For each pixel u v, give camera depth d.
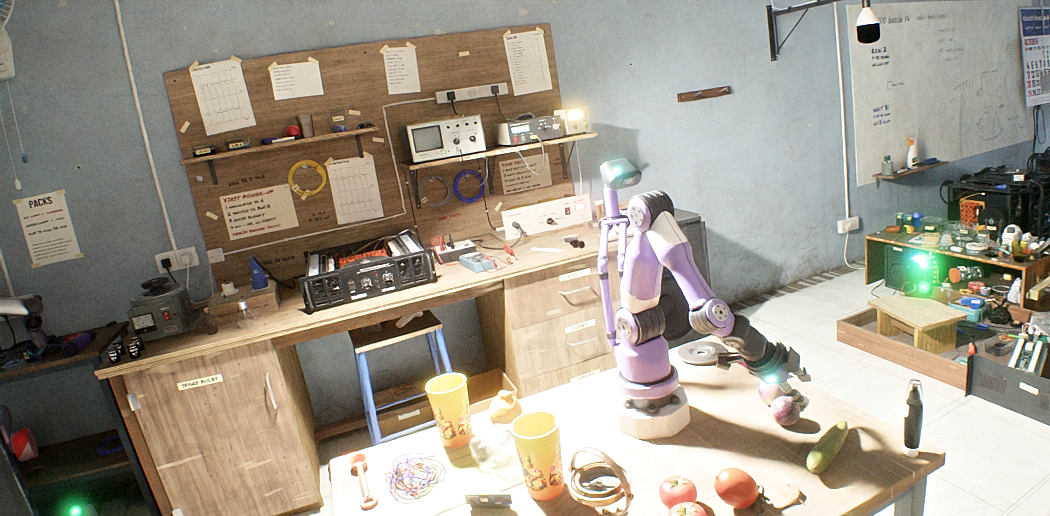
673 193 3.446
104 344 2.170
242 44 2.502
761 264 3.782
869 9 2.838
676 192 3.453
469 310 3.090
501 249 2.651
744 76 3.505
